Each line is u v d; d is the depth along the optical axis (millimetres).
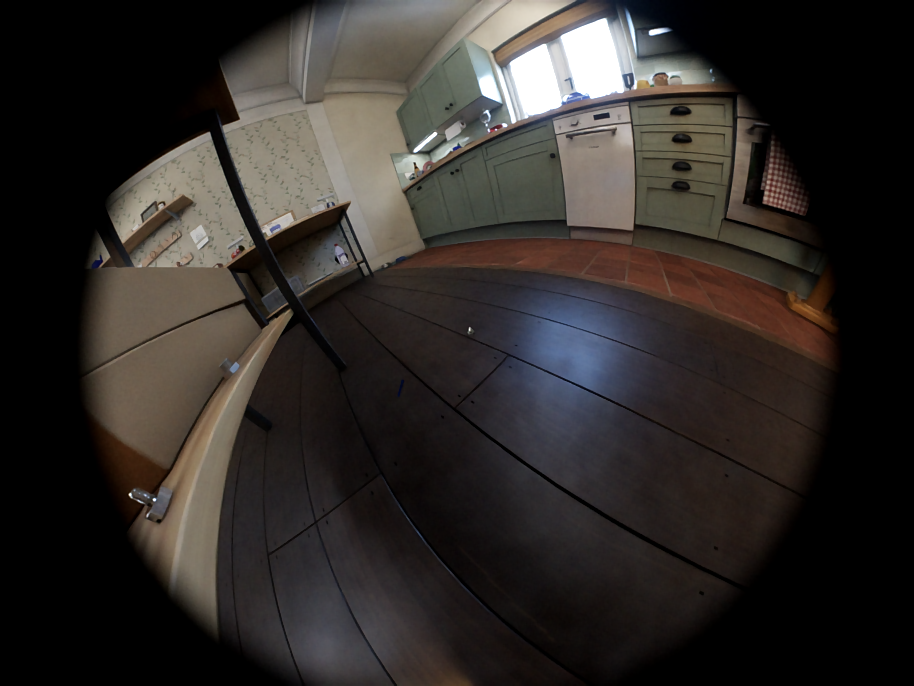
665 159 277
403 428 263
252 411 283
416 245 2183
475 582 92
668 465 109
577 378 250
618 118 277
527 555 104
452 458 211
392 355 430
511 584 84
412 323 534
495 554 113
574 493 139
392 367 391
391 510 167
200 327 84
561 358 289
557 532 114
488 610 67
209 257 650
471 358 350
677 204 375
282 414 358
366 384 368
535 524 127
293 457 246
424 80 643
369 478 206
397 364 395
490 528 136
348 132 959
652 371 204
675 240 510
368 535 142
